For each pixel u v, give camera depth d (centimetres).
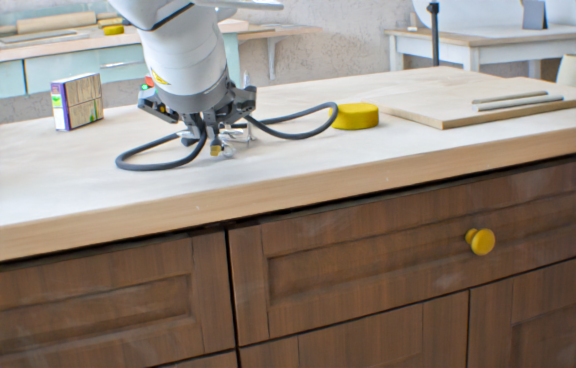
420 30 327.5
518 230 97.2
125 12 55.5
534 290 100.6
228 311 83.0
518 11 355.8
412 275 91.7
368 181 82.9
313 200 80.8
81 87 110.2
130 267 77.4
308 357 88.7
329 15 331.3
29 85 225.4
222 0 59.5
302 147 90.4
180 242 78.9
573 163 97.9
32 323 74.9
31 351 75.9
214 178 79.9
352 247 88.1
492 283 97.2
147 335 80.1
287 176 79.2
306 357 88.5
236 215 77.8
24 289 73.5
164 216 74.8
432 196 89.9
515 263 97.9
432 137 91.6
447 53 301.4
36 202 75.4
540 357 104.8
